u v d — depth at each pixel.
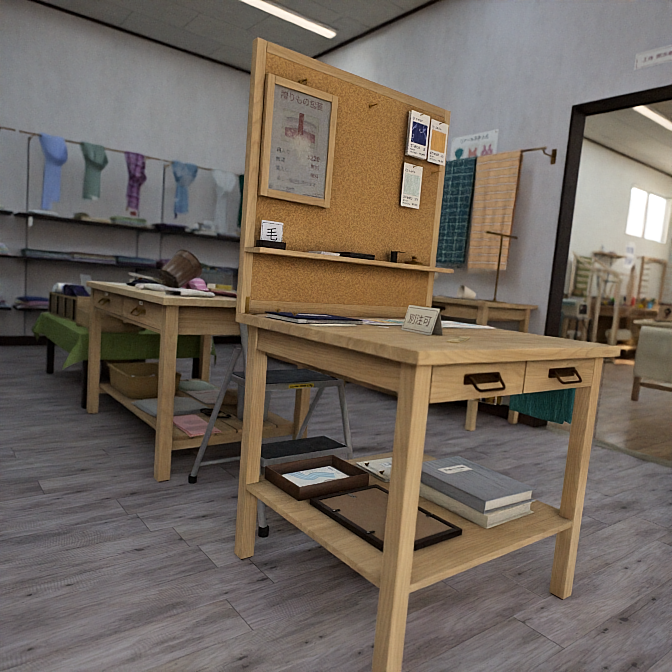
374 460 1.869
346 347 1.176
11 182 4.890
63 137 5.092
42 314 3.936
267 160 1.525
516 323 3.687
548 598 1.558
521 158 3.533
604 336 8.654
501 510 1.466
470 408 3.325
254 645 1.260
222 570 1.564
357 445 2.861
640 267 9.091
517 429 3.480
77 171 5.202
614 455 3.070
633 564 1.803
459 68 4.076
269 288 1.612
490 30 3.855
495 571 1.685
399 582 1.105
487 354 1.133
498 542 1.356
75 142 4.912
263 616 1.370
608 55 3.197
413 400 1.060
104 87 5.247
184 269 2.624
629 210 8.584
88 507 1.892
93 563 1.546
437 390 1.098
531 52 3.598
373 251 1.838
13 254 4.973
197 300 2.133
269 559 1.646
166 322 2.090
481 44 3.917
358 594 1.500
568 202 3.448
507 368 1.234
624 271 8.770
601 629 1.432
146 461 2.378
